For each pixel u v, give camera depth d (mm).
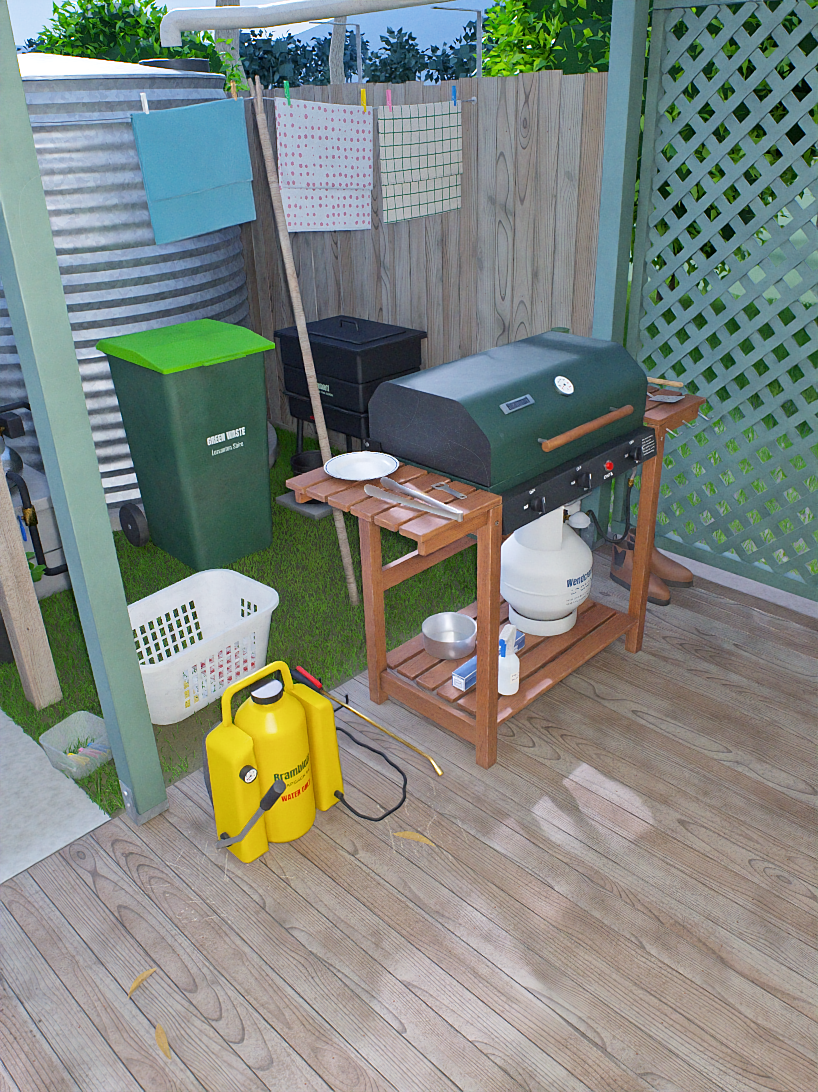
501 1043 1797
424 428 2301
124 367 3414
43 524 3392
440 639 2898
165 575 3630
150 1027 1848
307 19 3664
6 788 2519
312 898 2144
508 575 2831
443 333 4042
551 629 2891
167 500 3587
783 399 3038
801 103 2670
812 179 2725
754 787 2442
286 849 2288
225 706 2149
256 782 2161
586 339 2691
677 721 2711
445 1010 1868
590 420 2454
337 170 3091
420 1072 1747
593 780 2488
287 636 3203
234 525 3661
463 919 2077
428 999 1892
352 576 3338
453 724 2594
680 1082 1713
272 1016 1865
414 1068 1755
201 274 3982
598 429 2500
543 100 3267
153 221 2671
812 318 2873
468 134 3556
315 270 4513
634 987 1903
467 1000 1887
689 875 2175
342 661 3031
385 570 2658
